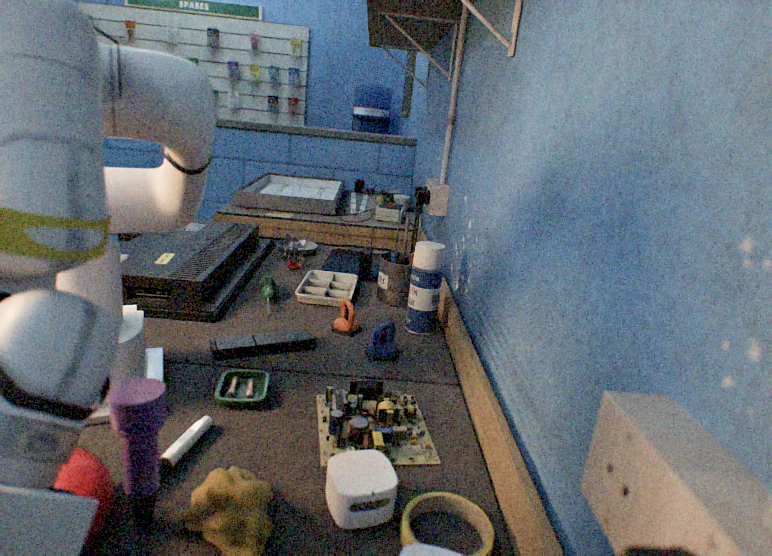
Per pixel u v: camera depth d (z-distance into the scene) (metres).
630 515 0.278
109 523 0.475
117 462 0.553
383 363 0.832
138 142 2.238
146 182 0.608
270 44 3.615
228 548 0.448
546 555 0.422
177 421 0.632
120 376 0.641
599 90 0.460
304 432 0.636
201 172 0.539
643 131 0.379
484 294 0.808
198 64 3.647
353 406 0.674
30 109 0.323
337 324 0.930
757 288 0.258
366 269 1.281
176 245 1.131
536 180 0.609
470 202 0.978
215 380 0.732
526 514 0.474
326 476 0.563
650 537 0.259
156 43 3.604
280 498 0.525
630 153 0.395
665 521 0.248
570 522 0.440
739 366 0.265
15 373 0.301
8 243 0.313
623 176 0.403
